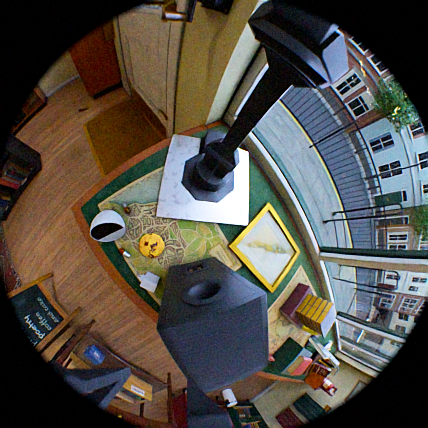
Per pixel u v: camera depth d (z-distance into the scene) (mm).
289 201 554
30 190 460
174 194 417
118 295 770
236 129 228
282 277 522
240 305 151
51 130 541
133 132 930
